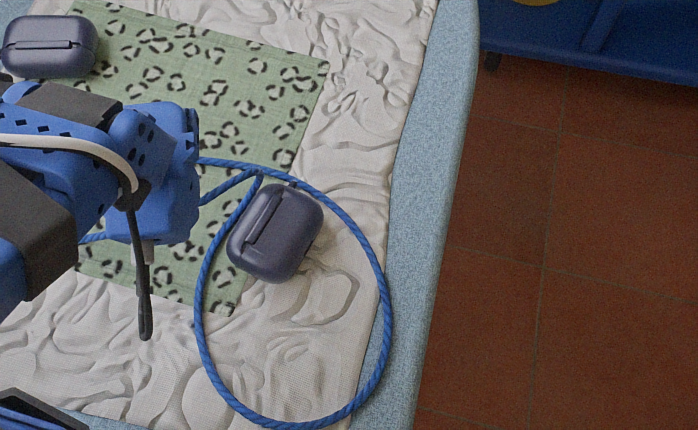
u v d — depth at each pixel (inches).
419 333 18.78
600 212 58.11
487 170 59.85
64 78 22.31
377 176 20.77
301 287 19.26
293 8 23.65
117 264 19.55
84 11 23.51
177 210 14.32
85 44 21.80
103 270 19.47
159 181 12.71
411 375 18.29
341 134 21.44
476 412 51.12
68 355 18.49
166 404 17.92
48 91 11.56
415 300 19.12
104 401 17.97
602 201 58.55
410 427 17.92
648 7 59.49
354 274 19.41
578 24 58.79
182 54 22.75
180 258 19.61
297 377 18.19
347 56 22.76
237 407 17.67
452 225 57.58
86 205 10.46
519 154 60.54
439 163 21.01
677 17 58.99
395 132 21.45
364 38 23.08
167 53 22.77
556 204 58.43
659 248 56.73
